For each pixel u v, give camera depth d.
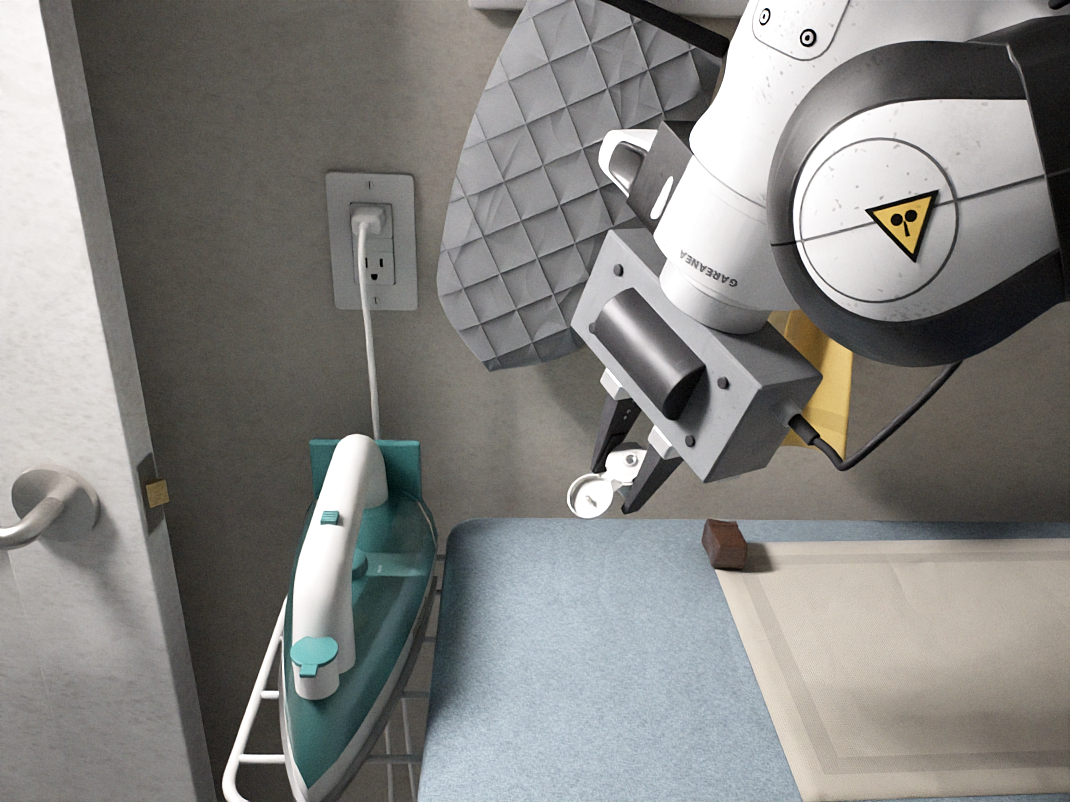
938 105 0.264
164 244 0.770
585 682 0.665
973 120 0.259
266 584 0.928
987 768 0.605
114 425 0.672
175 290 0.788
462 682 0.660
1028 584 0.786
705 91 0.677
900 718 0.642
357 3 0.694
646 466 0.520
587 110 0.674
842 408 0.742
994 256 0.265
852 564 0.803
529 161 0.692
